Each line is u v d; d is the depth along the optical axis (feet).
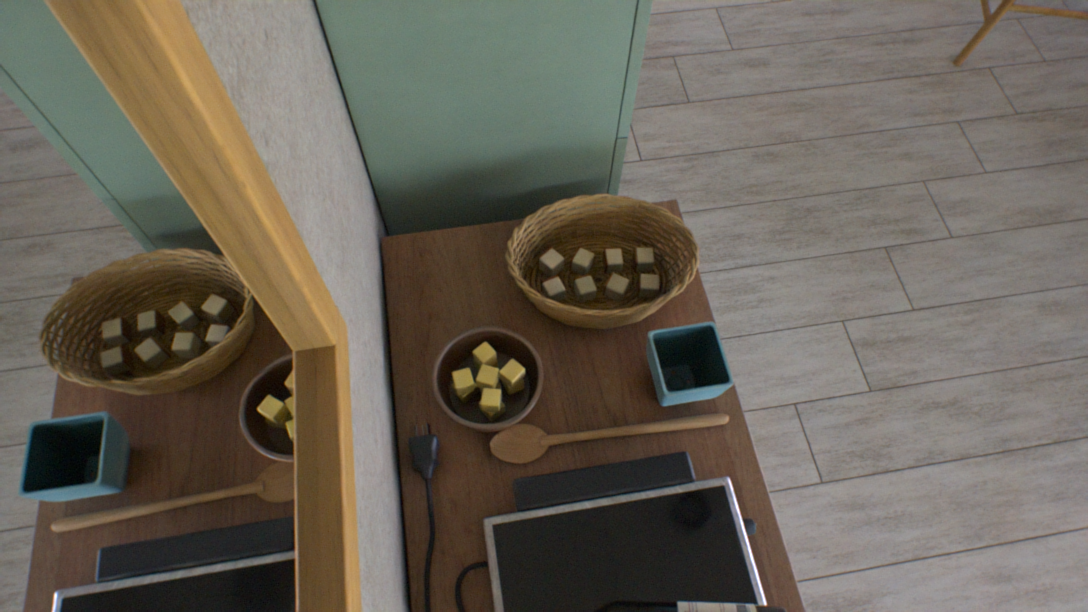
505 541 2.662
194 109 0.950
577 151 3.451
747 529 2.717
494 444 2.929
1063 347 6.169
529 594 2.579
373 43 2.692
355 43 2.678
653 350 2.847
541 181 3.610
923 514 5.487
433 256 3.372
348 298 2.366
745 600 2.585
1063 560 5.352
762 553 2.784
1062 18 8.072
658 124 7.225
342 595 1.380
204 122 0.973
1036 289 6.431
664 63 7.617
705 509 2.732
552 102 3.129
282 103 1.818
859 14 8.031
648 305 2.980
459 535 2.791
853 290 6.385
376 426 2.561
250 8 1.635
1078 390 5.988
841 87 7.512
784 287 6.384
